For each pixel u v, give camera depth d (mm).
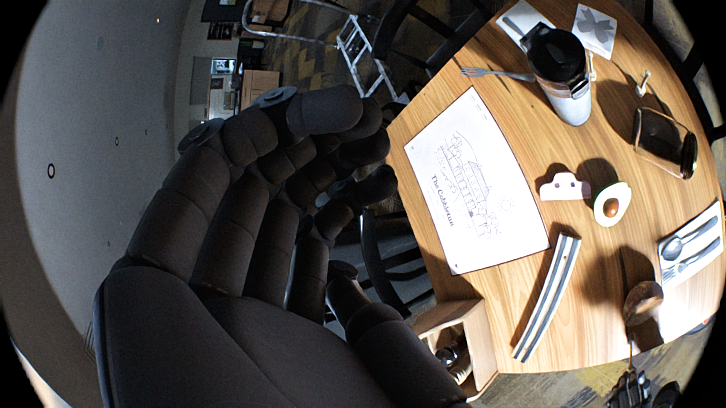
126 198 2293
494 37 384
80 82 743
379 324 67
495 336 473
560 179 323
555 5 226
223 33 5317
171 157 5527
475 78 459
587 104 198
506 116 416
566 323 315
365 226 959
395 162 742
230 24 5275
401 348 56
